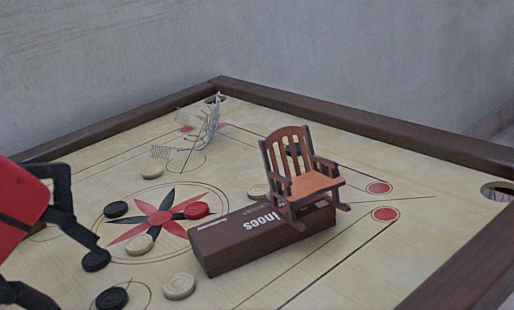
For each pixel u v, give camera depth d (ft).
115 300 1.511
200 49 3.316
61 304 1.574
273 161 1.631
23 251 1.879
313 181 1.604
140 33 3.011
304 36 3.899
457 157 1.956
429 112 5.411
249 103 2.936
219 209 1.935
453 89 5.611
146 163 2.409
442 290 1.300
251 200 1.959
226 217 1.695
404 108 5.076
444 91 5.496
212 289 1.529
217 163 2.294
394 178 1.947
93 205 2.115
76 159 2.580
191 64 3.302
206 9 3.262
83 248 1.836
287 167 1.656
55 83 2.767
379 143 2.231
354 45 4.313
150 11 3.014
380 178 1.963
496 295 1.337
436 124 5.576
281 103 2.712
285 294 1.463
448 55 5.348
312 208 1.666
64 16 2.701
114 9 2.868
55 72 2.751
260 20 3.575
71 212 1.385
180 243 1.771
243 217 1.679
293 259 1.599
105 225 1.956
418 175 1.941
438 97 5.448
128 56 3.001
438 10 4.997
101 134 2.748
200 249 1.557
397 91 4.915
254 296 1.474
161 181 2.217
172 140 2.613
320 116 2.500
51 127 2.818
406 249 1.561
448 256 1.504
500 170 1.831
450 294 1.284
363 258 1.553
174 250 1.739
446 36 5.221
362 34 4.342
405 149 2.145
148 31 3.041
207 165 2.291
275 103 2.753
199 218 1.888
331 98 4.305
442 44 5.213
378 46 4.531
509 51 6.256
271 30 3.667
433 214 1.702
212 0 3.273
